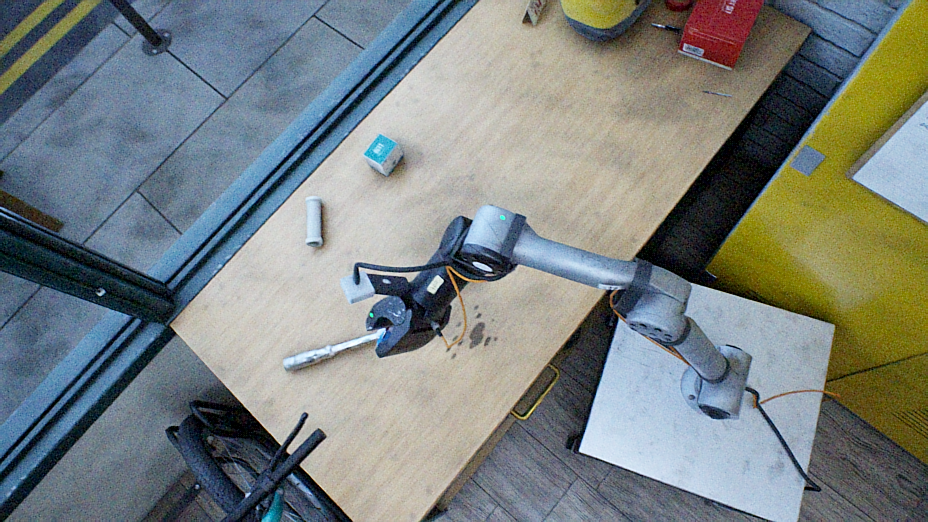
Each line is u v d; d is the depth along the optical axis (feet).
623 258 3.610
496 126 4.052
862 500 4.519
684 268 5.349
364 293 2.547
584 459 4.926
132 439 4.391
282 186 4.137
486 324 3.594
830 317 3.577
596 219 3.721
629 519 4.722
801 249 3.222
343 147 4.173
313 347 3.703
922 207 2.274
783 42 3.958
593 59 4.124
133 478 4.731
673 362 3.584
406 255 3.823
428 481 3.334
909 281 2.780
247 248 4.010
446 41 4.359
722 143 3.773
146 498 5.097
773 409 3.411
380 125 4.191
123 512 4.928
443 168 4.000
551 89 4.089
